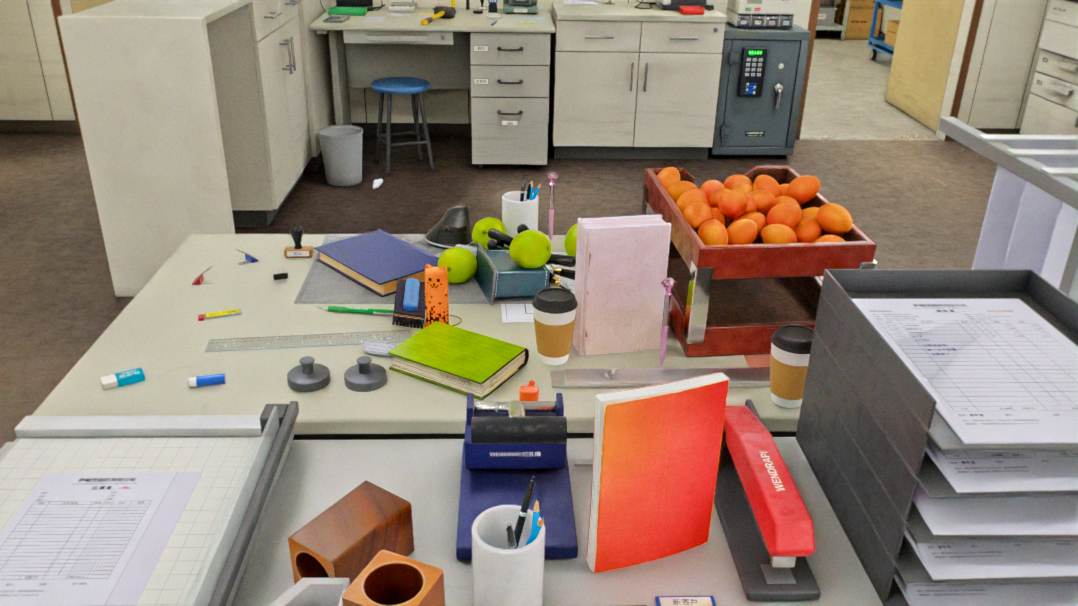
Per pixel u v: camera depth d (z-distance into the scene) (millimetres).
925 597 900
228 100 3631
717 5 5025
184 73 2887
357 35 4370
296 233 1639
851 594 915
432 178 4552
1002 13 5104
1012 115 5369
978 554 885
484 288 1526
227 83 3601
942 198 4412
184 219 3103
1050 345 956
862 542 952
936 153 5155
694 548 974
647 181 1542
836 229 1334
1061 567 870
